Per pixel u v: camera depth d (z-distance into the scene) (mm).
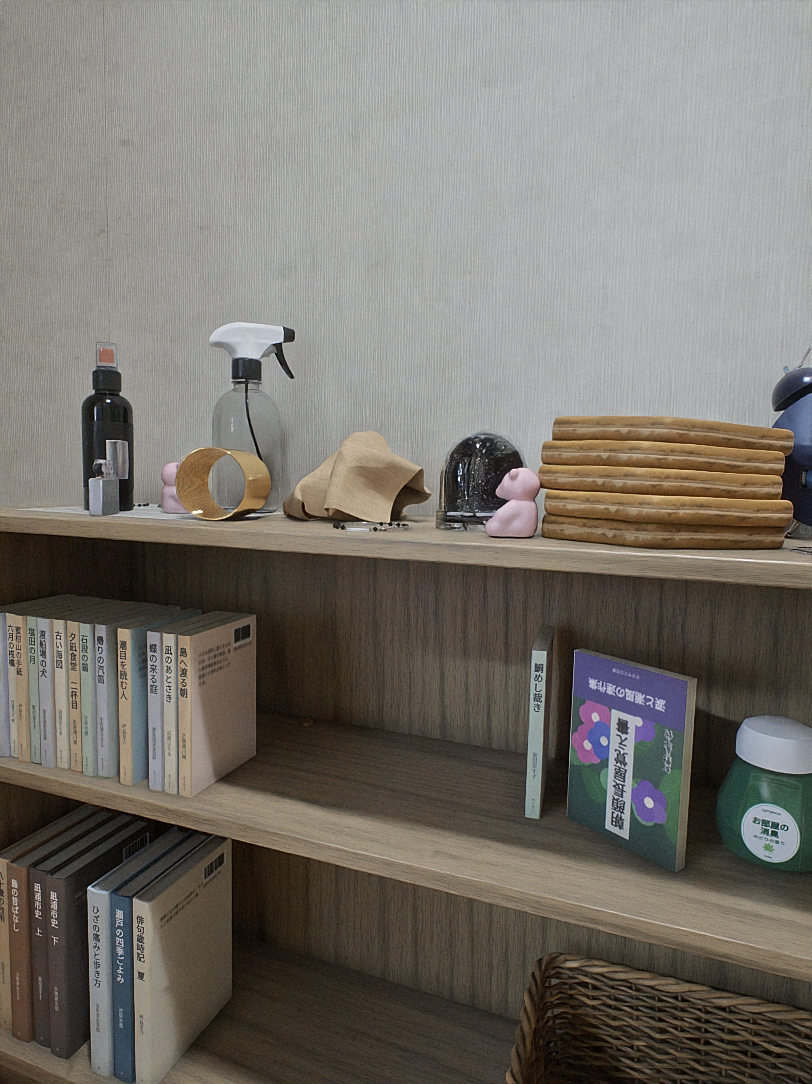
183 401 874
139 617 679
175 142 846
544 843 556
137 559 902
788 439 484
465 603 746
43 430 962
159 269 870
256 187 811
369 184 761
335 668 810
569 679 712
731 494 466
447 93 722
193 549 869
